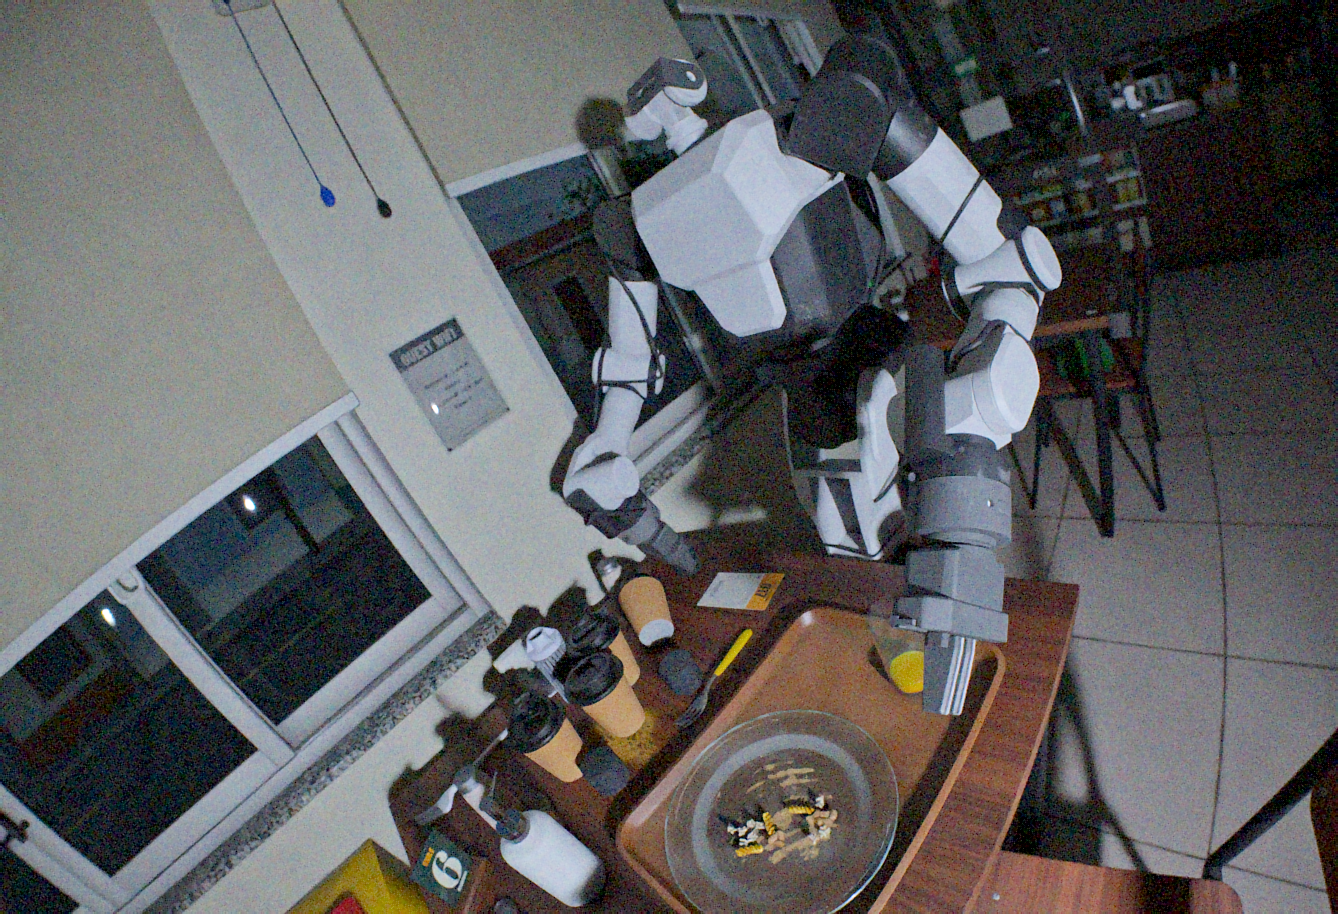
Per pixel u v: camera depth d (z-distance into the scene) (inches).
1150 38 103.33
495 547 37.66
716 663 29.17
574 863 18.45
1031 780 25.63
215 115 24.26
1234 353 58.87
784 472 58.24
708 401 54.35
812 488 32.41
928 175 17.94
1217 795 24.02
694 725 25.77
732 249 23.29
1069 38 122.06
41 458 18.59
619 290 34.13
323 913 25.02
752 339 27.73
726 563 37.74
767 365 29.49
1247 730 25.69
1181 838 23.67
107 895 20.00
